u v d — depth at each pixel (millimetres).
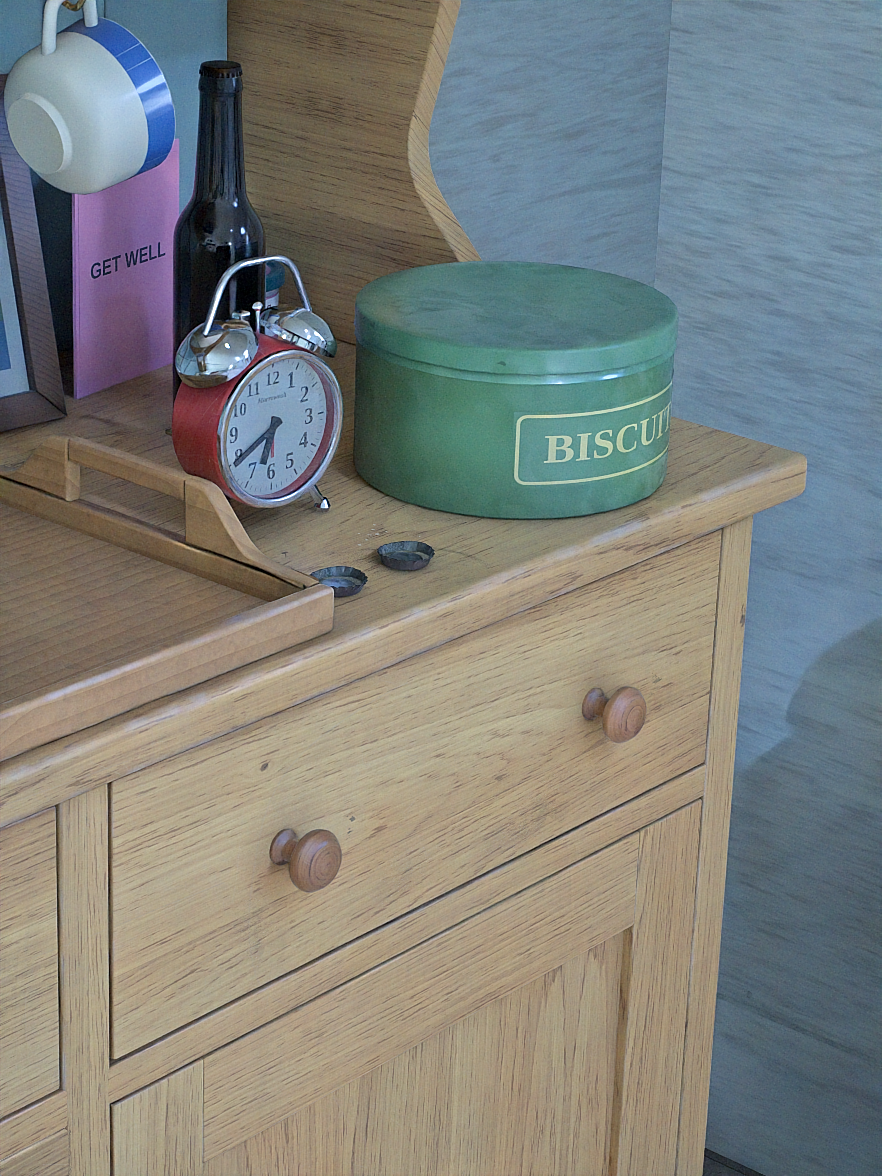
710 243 2489
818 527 2492
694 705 1860
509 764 1723
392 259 1971
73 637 1503
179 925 1535
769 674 2566
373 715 1613
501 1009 1799
